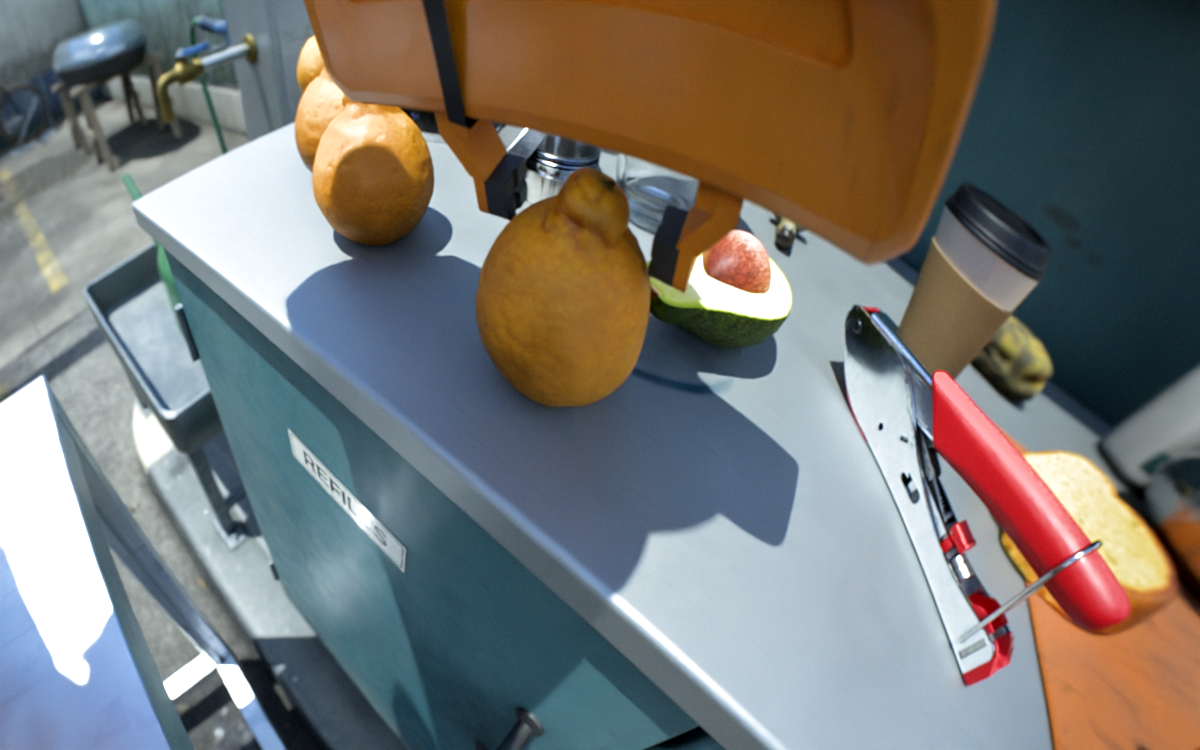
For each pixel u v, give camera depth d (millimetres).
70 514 309
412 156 218
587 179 122
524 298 141
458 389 184
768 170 66
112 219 2671
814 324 168
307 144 293
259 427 404
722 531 122
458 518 200
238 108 3138
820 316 170
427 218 273
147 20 3567
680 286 119
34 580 277
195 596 1112
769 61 52
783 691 82
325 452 299
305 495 388
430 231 263
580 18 82
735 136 69
